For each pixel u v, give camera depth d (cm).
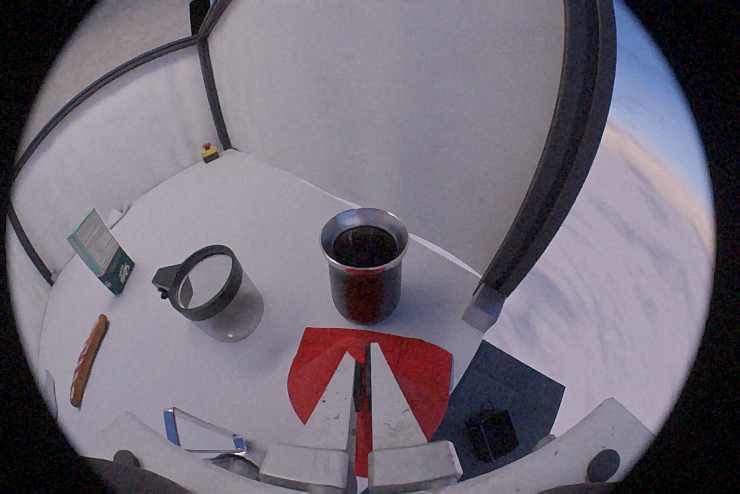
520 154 15.6
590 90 5.9
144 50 32.4
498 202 20.2
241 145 70.8
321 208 40.1
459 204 24.8
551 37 6.5
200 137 71.6
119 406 9.2
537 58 9.0
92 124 25.2
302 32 22.7
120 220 46.5
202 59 49.0
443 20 12.2
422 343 20.0
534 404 59.6
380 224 20.9
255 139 57.3
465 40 12.6
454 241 28.5
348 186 39.0
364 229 22.1
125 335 18.1
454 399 72.3
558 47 6.7
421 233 32.5
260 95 41.8
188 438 10.8
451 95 17.6
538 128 12.8
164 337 19.8
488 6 8.4
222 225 38.0
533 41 8.1
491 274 20.7
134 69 29.4
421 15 12.9
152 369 15.8
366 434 12.0
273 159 55.4
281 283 27.5
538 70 9.6
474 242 25.7
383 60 19.3
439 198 26.6
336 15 18.1
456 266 28.5
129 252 33.0
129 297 23.7
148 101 43.3
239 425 13.8
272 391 17.1
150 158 56.8
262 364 19.3
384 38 17.1
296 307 24.8
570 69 5.9
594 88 5.3
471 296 24.7
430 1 11.2
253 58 34.8
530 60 9.6
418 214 30.7
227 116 68.9
